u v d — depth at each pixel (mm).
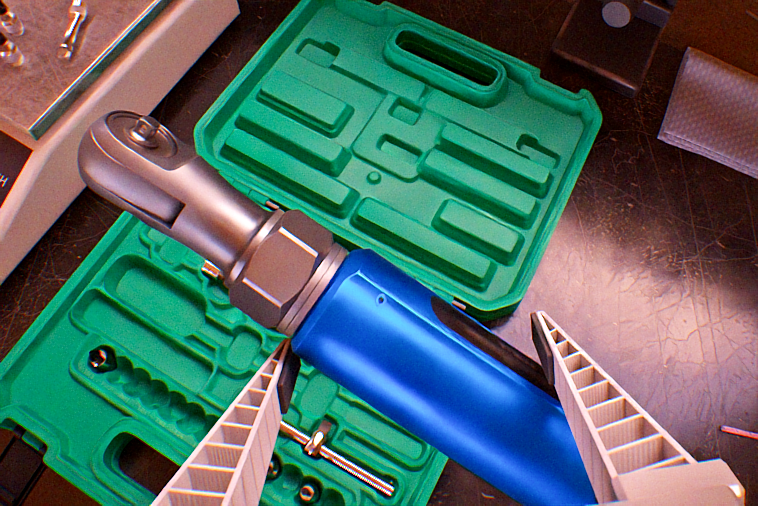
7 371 423
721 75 622
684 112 604
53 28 490
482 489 433
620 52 622
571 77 627
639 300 512
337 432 422
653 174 575
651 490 139
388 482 405
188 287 470
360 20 628
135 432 409
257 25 637
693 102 611
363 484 406
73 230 512
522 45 644
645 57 620
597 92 619
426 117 570
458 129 553
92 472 401
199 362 451
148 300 477
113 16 500
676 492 127
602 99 615
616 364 484
